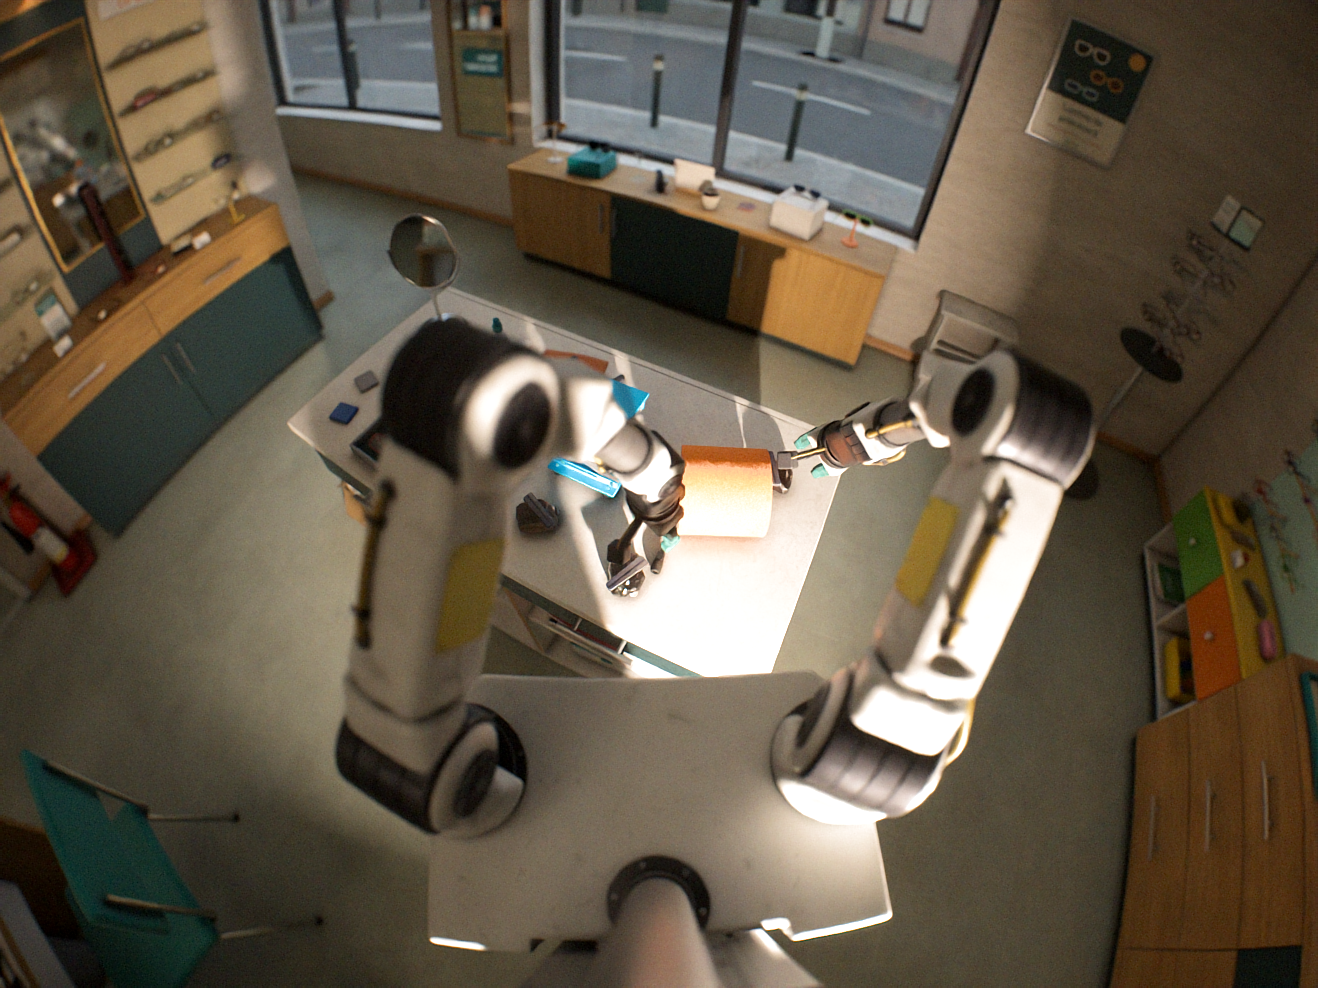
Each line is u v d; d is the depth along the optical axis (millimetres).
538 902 313
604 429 393
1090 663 1739
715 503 856
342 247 2846
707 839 379
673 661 811
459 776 275
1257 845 725
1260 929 551
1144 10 1347
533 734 416
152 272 1213
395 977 732
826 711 352
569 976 224
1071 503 2315
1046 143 1870
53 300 867
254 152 1658
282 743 1073
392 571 252
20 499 838
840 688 362
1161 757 1267
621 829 373
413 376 247
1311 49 1075
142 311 1192
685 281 2624
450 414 238
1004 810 1341
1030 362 328
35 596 890
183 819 654
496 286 2751
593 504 962
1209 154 1571
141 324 1202
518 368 264
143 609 1131
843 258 2254
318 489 1707
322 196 3319
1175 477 2367
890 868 1204
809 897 352
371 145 3148
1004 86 1788
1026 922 1073
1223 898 716
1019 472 320
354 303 2485
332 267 2685
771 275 2426
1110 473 2508
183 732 943
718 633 834
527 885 321
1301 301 1634
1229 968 546
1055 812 1333
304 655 1285
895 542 2029
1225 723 1075
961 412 360
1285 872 596
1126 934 927
